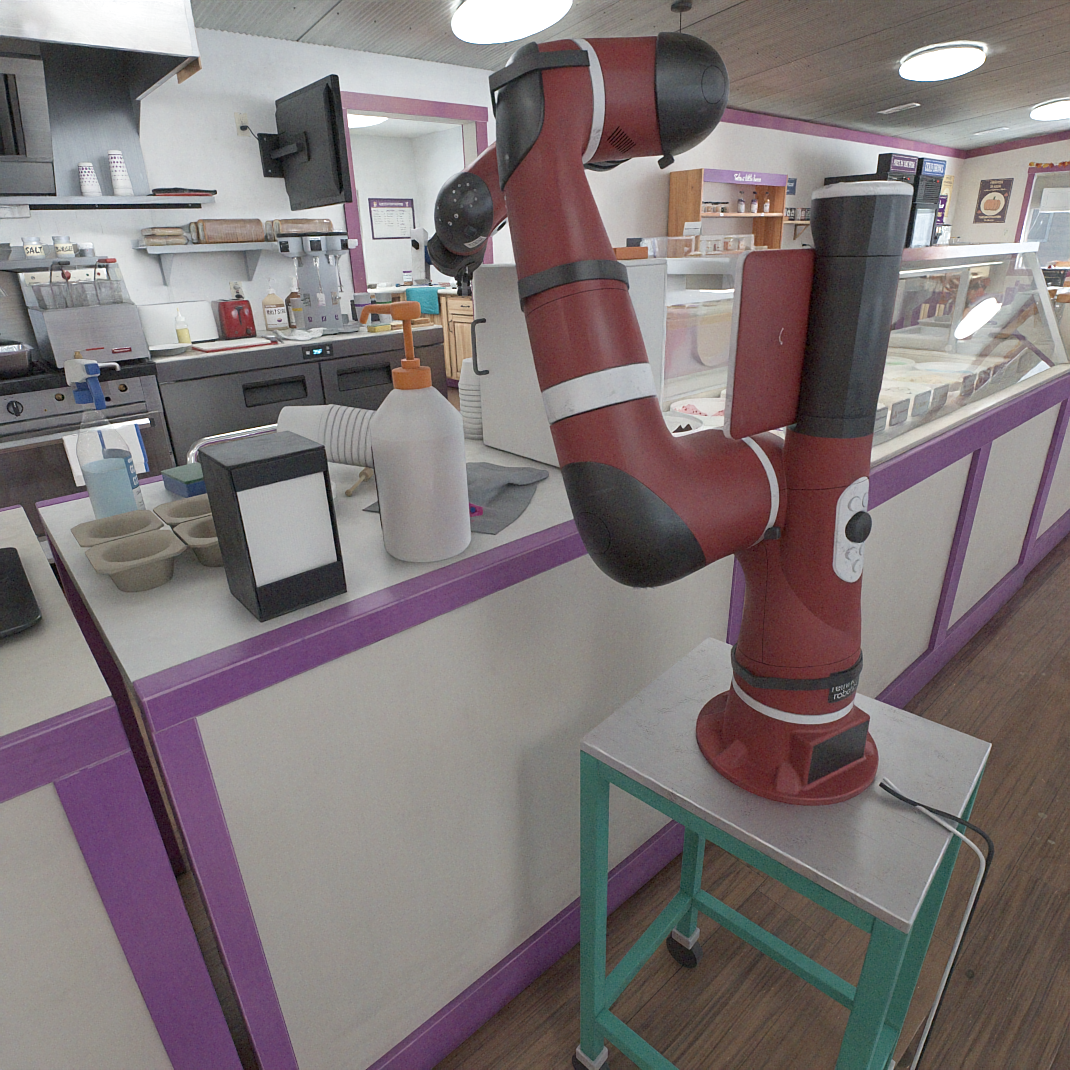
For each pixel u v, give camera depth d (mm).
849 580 689
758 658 744
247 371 3183
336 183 3440
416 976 1084
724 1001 1252
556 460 1285
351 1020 1013
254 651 731
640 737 847
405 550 921
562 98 586
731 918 1189
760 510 671
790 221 6944
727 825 719
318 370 3382
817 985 1090
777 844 689
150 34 2453
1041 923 1364
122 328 2699
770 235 6715
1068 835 1562
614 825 1359
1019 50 5143
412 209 7336
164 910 755
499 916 1188
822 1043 1177
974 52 4935
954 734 829
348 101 3984
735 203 6554
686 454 640
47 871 672
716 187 6309
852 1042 692
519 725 1075
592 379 601
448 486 898
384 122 6173
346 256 4265
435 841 1022
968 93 6365
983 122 7765
